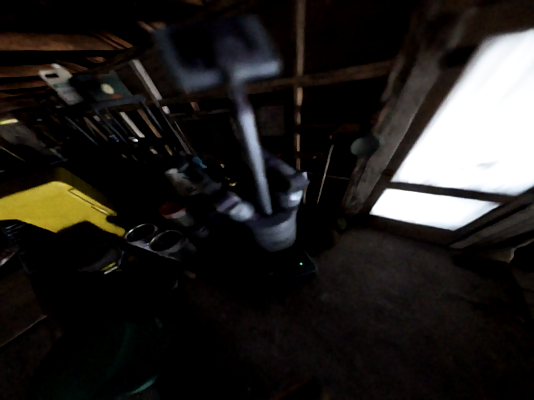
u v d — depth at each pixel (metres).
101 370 0.874
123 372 0.926
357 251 1.761
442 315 1.237
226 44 0.355
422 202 1.416
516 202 1.093
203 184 0.835
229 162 2.219
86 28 1.330
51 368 0.911
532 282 1.211
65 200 1.625
